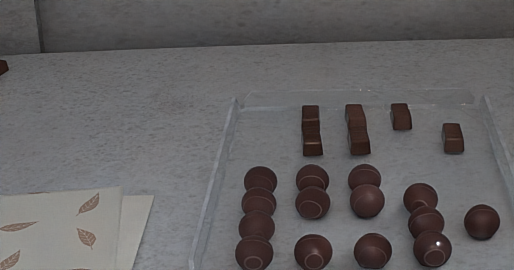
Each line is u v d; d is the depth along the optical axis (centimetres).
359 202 77.5
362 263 70.6
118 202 82.3
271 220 75.1
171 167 89.6
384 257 70.3
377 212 77.9
